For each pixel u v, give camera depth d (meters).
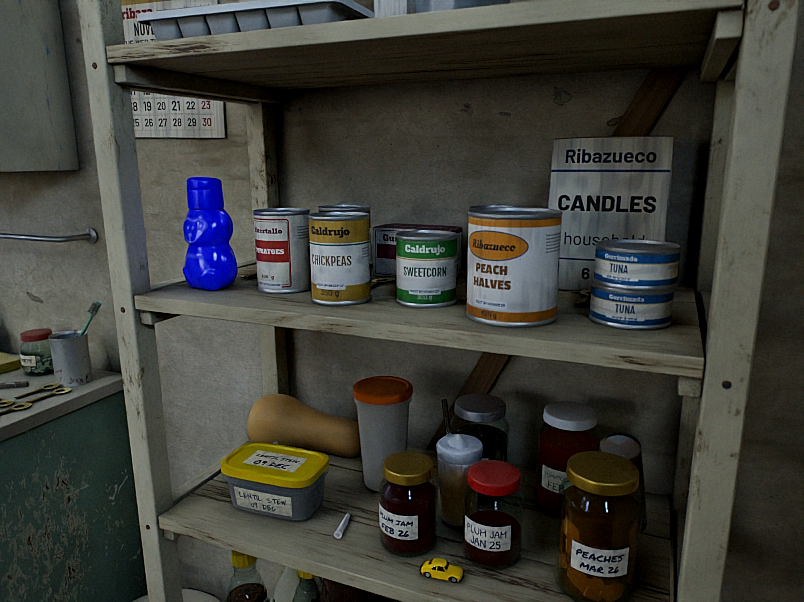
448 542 0.820
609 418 0.951
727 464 0.552
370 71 0.827
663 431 0.922
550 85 0.881
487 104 0.923
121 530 1.379
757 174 0.495
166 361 1.310
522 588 0.732
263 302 0.763
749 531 0.904
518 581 0.744
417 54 0.693
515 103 0.906
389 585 0.740
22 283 1.445
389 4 0.773
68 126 1.255
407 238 0.716
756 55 0.478
